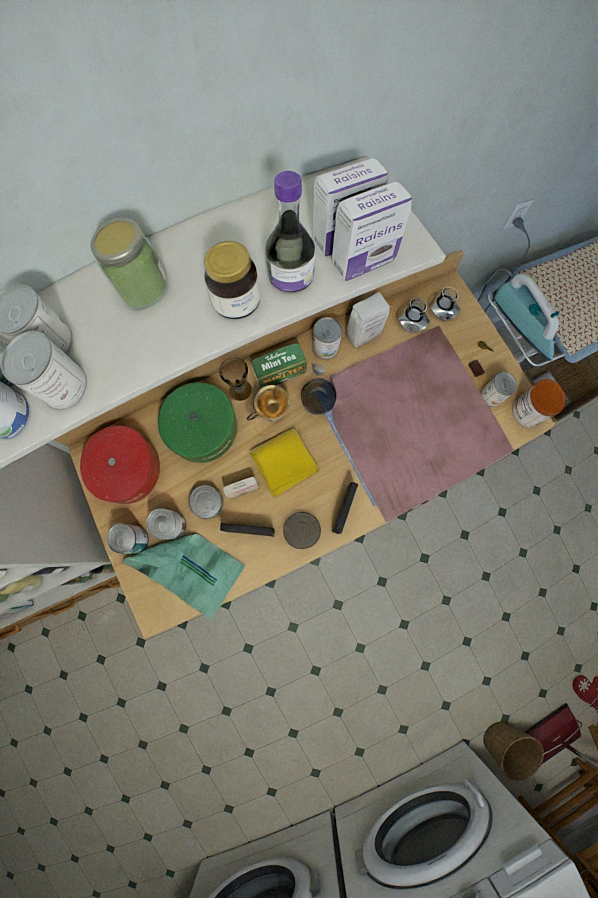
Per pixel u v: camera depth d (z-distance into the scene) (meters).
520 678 1.877
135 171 0.551
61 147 0.457
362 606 1.965
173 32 0.389
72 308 0.646
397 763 1.787
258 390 1.144
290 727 1.830
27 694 1.831
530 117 0.776
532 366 2.033
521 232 1.316
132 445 1.105
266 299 0.648
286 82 0.519
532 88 0.691
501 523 2.054
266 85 0.511
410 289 1.316
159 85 0.446
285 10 0.414
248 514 1.155
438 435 1.206
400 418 1.216
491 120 0.749
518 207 1.135
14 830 1.645
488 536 2.040
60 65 0.364
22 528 0.834
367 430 1.208
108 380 0.617
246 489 1.108
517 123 0.783
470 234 1.188
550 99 0.737
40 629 1.911
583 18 0.546
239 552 1.132
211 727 1.824
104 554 1.191
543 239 1.448
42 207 0.523
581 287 1.350
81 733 1.796
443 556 2.018
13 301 0.532
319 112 0.593
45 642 1.897
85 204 0.558
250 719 1.837
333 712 1.848
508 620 1.945
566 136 0.885
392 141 0.716
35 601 1.495
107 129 0.468
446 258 1.243
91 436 1.200
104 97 0.426
